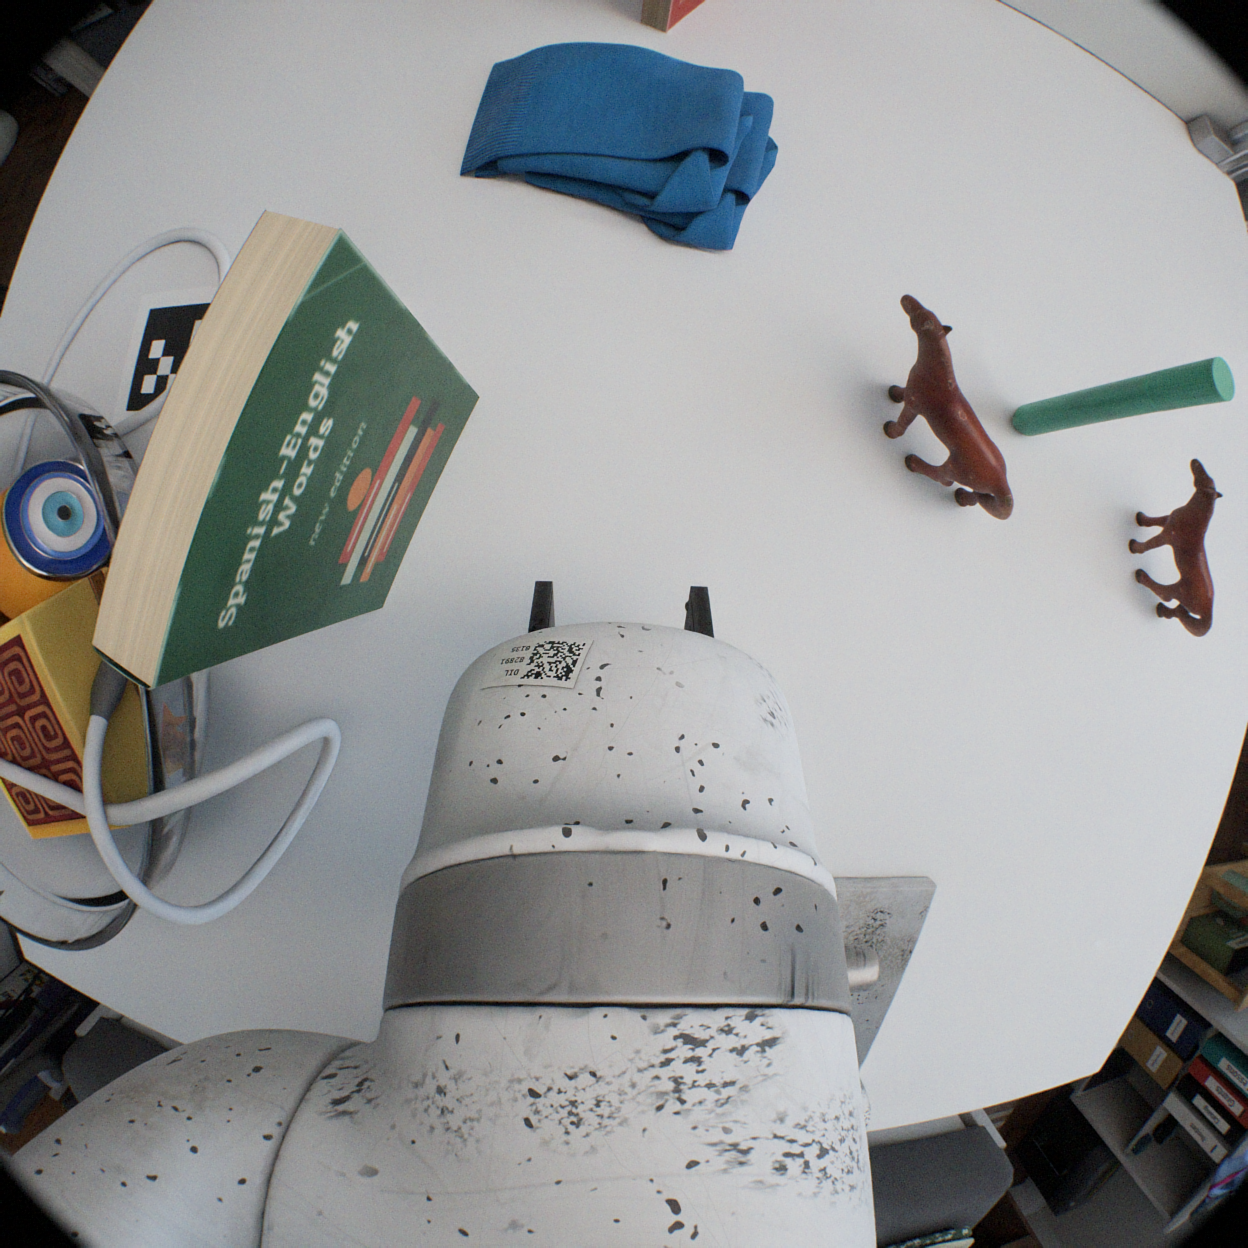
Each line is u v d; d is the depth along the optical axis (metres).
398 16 0.201
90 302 0.209
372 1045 0.078
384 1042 0.073
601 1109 0.055
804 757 0.264
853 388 0.244
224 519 0.103
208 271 0.219
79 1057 0.639
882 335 0.241
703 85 0.201
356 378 0.130
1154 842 0.289
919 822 0.273
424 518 0.243
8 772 0.145
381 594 0.236
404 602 0.247
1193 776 0.285
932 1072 0.302
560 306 0.234
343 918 0.265
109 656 0.097
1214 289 0.242
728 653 0.126
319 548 0.157
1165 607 0.260
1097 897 0.291
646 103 0.203
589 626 0.125
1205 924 0.999
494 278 0.230
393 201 0.222
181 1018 0.272
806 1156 0.054
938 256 0.236
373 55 0.206
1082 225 0.235
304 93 0.206
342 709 0.251
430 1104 0.059
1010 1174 0.751
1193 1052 0.866
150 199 0.208
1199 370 0.129
